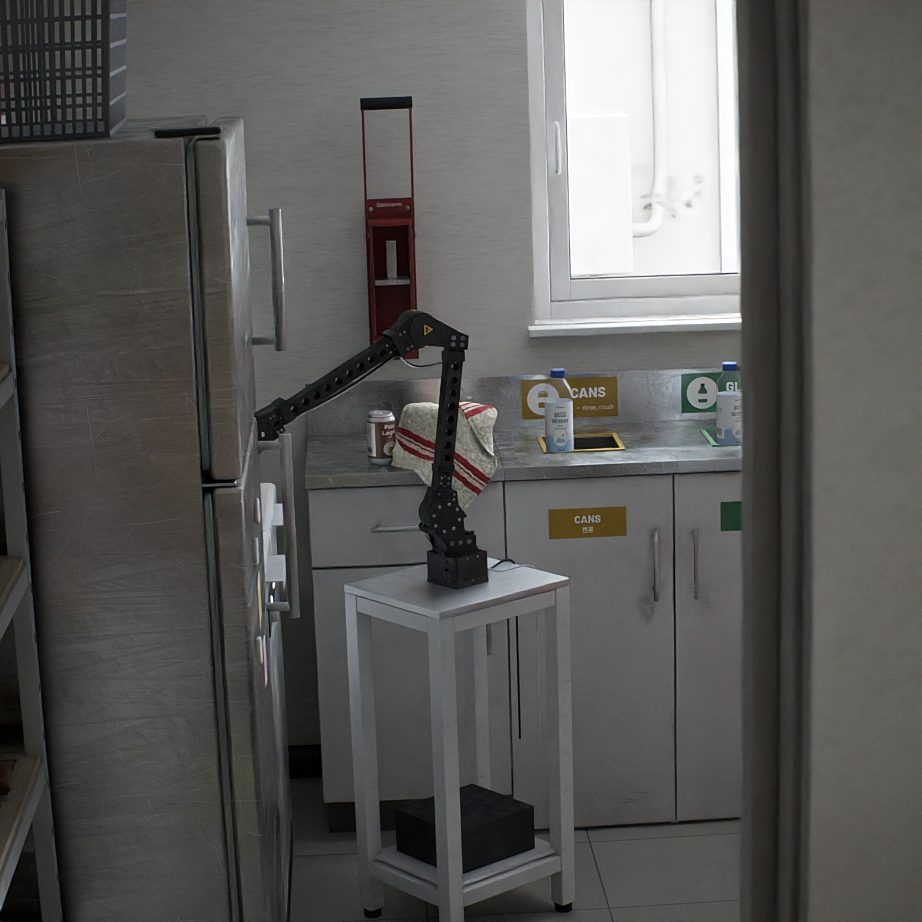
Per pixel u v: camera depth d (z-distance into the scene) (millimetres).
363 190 5473
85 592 3503
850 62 882
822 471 916
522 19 5408
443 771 4576
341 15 5382
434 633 4524
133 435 3456
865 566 926
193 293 3428
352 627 4735
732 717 5308
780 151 920
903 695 938
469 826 4723
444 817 4599
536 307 5628
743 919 1018
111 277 3403
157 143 3365
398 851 4862
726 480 5187
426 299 5538
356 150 5452
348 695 5244
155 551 3496
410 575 4788
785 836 972
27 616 3409
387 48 5405
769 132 926
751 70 920
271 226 3946
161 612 3517
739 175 952
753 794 986
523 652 5246
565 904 4864
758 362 946
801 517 932
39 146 3356
